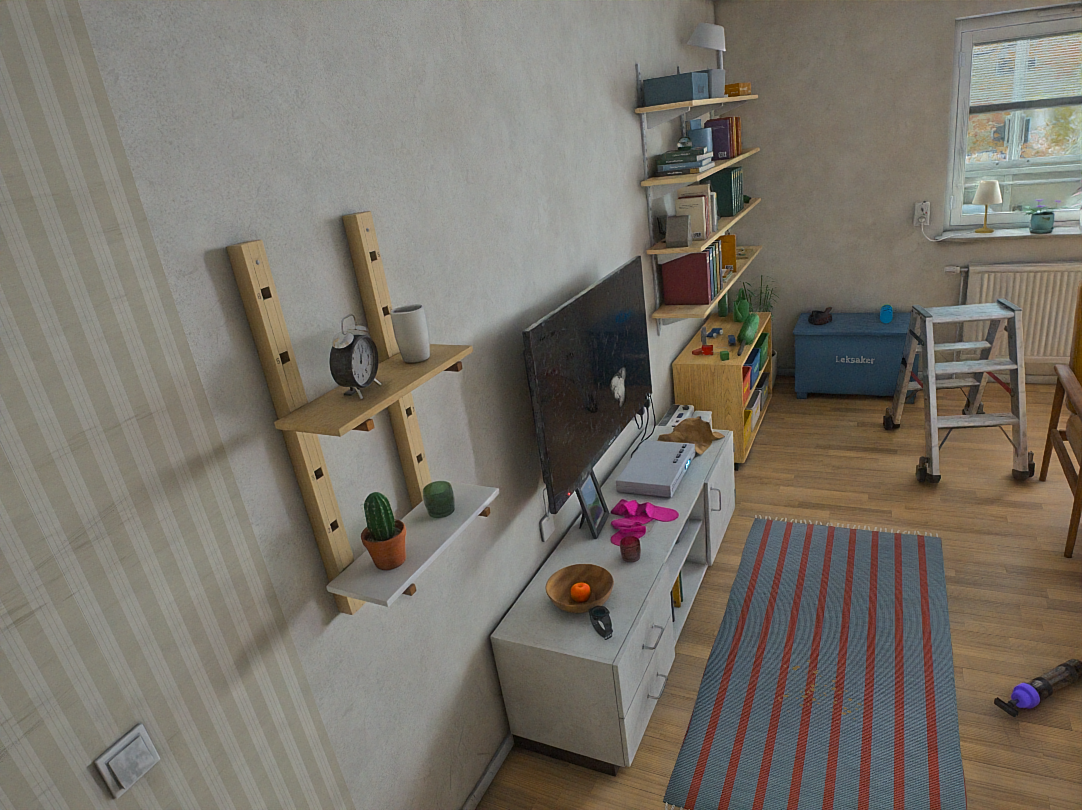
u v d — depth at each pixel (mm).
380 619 1579
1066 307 3783
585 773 2050
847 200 4148
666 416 3323
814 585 2686
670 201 3422
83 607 971
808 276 4430
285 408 1257
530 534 2238
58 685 942
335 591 1345
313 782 1406
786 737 2059
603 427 2359
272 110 1226
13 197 861
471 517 1537
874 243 4179
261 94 1202
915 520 2989
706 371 3470
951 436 3632
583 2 2386
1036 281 3799
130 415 1023
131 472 1029
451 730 1873
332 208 1375
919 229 4039
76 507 957
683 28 3487
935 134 3809
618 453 2937
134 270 1015
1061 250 3761
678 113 2892
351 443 1463
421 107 1611
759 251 4502
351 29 1389
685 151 3021
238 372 1196
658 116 2932
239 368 1197
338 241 1396
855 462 3527
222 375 1166
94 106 945
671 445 2856
